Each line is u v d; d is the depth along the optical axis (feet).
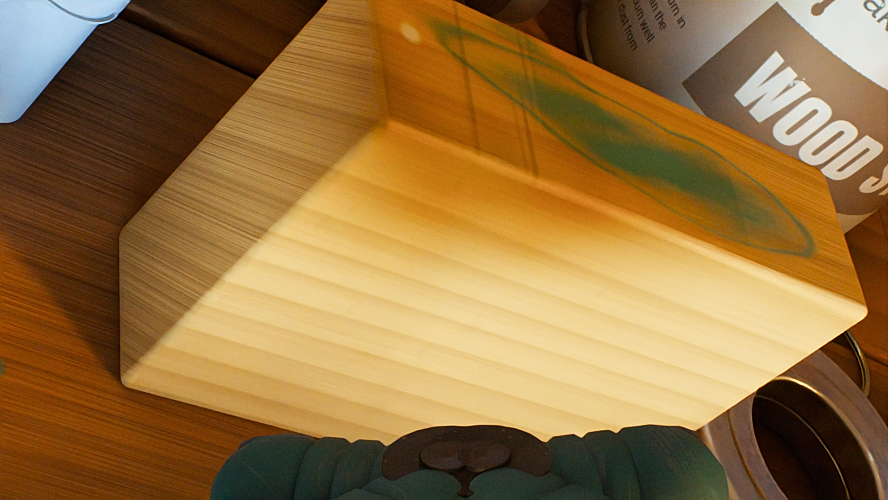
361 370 1.061
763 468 1.323
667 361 1.096
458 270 0.984
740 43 1.485
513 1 1.474
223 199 0.998
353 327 1.020
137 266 1.072
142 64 1.225
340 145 0.900
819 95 1.470
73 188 1.115
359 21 0.922
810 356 1.466
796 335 1.089
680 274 1.015
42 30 1.040
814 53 1.452
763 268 1.027
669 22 1.534
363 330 1.024
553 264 0.991
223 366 1.039
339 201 0.918
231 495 0.650
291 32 1.358
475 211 0.940
